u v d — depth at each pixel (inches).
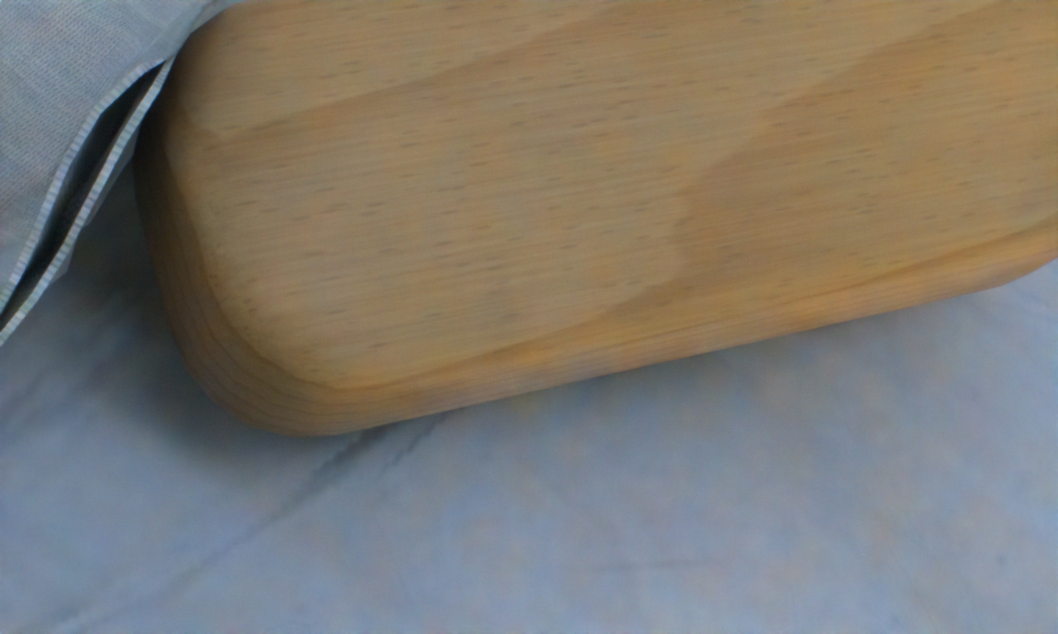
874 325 8.96
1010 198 7.70
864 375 8.87
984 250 7.67
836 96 7.57
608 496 8.31
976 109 7.77
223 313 6.65
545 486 8.23
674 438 8.48
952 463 8.89
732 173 7.33
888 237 7.48
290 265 6.68
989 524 8.86
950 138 7.69
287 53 6.89
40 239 6.87
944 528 8.78
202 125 6.73
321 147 6.83
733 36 7.50
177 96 6.78
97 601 7.52
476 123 7.05
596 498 8.29
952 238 7.58
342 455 7.99
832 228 7.40
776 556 8.48
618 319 7.05
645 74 7.33
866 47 7.68
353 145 6.88
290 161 6.78
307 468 7.93
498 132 7.07
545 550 8.16
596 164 7.16
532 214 7.02
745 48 7.50
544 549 8.16
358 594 7.85
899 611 8.60
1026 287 9.28
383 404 6.93
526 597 8.07
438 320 6.79
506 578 8.07
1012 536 8.88
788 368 8.76
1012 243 7.72
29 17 7.98
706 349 7.74
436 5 7.13
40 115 7.86
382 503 7.99
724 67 7.45
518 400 8.30
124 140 6.64
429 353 6.77
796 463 8.64
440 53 7.08
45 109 7.87
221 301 6.65
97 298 7.85
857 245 7.42
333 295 6.70
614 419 8.42
